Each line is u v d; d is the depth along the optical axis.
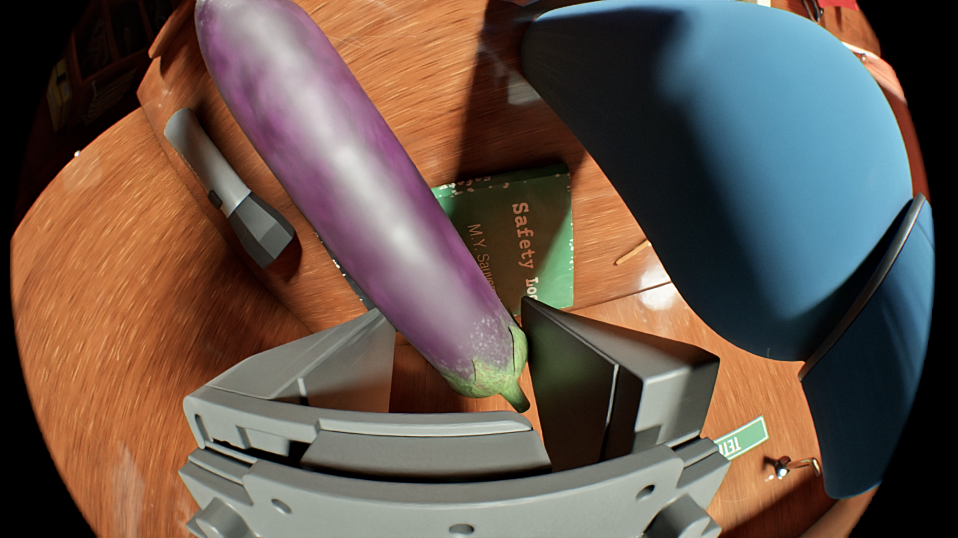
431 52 0.157
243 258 0.278
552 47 0.089
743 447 0.146
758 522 0.086
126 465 0.066
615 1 0.059
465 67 0.165
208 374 0.202
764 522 0.081
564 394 0.071
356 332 0.075
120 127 0.109
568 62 0.074
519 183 0.207
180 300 0.191
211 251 0.242
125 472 0.060
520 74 0.167
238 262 0.279
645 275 0.292
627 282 0.299
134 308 0.134
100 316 0.093
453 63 0.163
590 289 0.306
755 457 0.133
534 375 0.098
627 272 0.289
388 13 0.137
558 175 0.201
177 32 0.096
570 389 0.068
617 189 0.066
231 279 0.264
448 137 0.199
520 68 0.164
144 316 0.144
